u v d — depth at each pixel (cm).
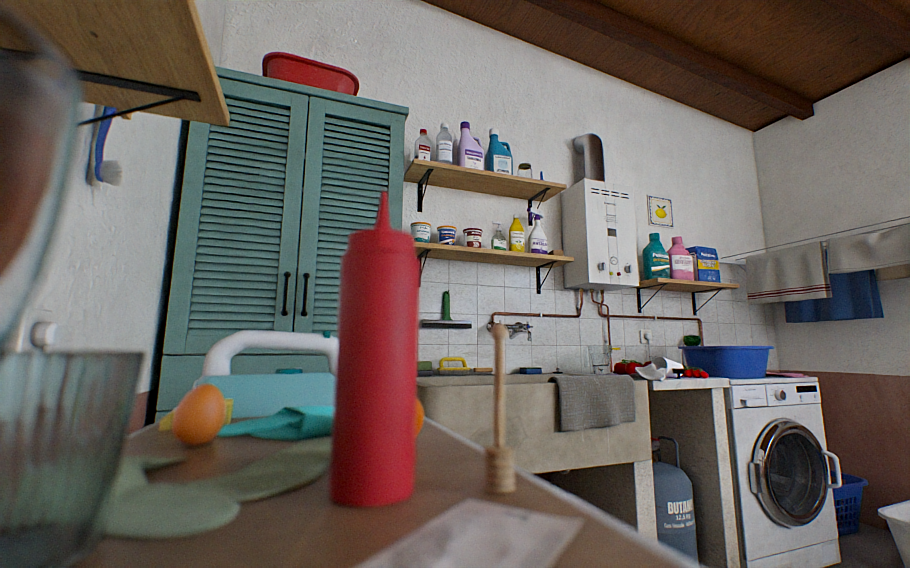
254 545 19.4
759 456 176.3
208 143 134.6
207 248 130.5
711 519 174.1
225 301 129.5
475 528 21.2
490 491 27.0
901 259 196.5
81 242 80.8
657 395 204.2
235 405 60.1
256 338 65.7
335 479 24.9
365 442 24.5
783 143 288.0
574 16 213.2
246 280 133.6
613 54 248.7
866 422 236.8
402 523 22.0
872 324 237.0
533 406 142.9
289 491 26.9
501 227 220.5
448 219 210.2
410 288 27.4
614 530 21.2
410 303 27.2
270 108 143.8
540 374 201.8
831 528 189.5
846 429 245.3
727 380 177.4
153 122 112.4
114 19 51.9
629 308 243.1
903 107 230.0
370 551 18.9
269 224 137.8
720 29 224.6
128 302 103.9
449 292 204.5
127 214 100.2
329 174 147.3
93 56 58.5
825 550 186.1
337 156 149.1
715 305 268.7
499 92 233.1
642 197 260.0
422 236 188.5
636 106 270.2
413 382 27.0
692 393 186.1
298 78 155.6
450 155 200.6
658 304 251.5
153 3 49.5
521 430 139.9
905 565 176.2
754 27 221.4
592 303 234.2
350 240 28.0
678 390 193.1
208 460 34.4
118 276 97.5
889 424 227.6
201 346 125.2
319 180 145.2
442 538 20.1
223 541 19.8
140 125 104.3
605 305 232.8
